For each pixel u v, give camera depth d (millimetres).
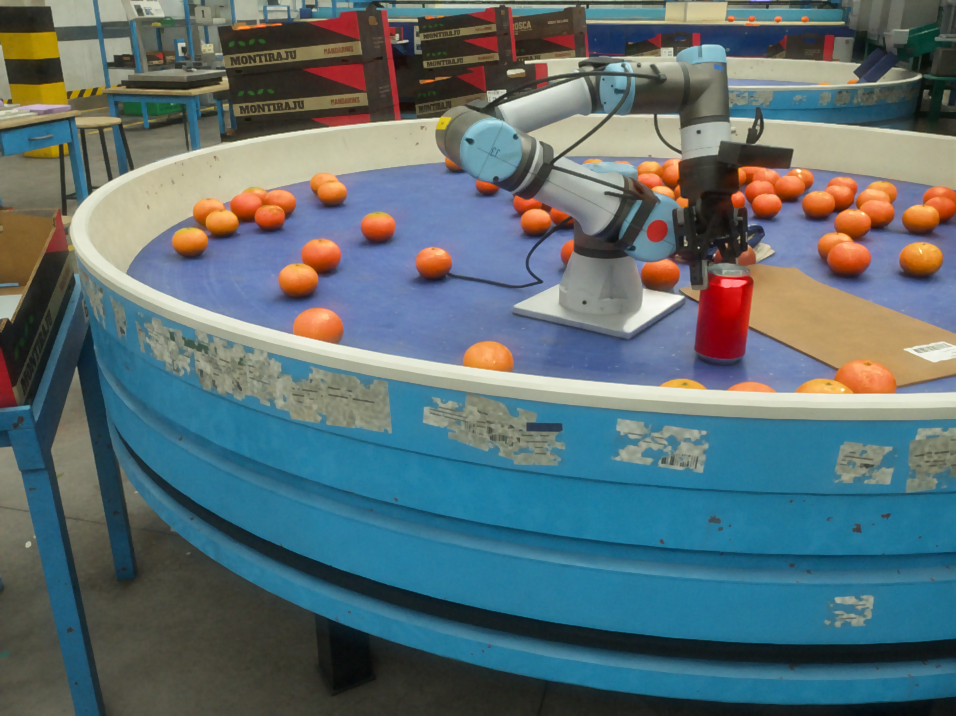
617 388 782
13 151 3939
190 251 1605
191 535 1137
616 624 870
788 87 3580
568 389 784
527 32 5531
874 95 3732
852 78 4897
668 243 1147
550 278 1502
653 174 2107
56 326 1585
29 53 7118
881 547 814
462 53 5249
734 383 1090
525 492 839
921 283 1478
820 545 813
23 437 1349
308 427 918
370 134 2464
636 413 778
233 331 926
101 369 1308
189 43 9475
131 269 1549
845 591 832
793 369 1131
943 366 1132
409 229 1824
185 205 1924
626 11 7746
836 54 6693
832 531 807
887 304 1375
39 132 4080
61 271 1657
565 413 793
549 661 906
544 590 874
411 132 2537
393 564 929
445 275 1492
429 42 5423
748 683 877
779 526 807
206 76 5455
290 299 1395
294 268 1382
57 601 1484
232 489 1029
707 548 822
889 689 881
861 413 756
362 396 864
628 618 865
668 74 1081
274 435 951
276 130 3013
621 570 847
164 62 9153
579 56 5550
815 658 870
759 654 870
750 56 6838
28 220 1656
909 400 759
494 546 880
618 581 850
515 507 849
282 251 1662
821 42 5497
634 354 1179
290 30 2871
